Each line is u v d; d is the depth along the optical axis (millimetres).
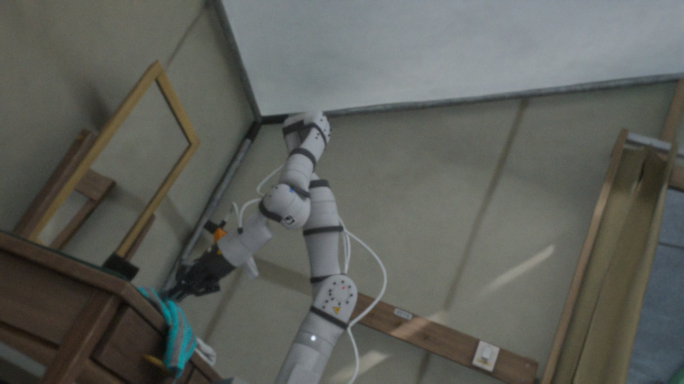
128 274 1741
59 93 1859
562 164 2825
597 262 2479
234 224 2843
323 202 1783
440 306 2627
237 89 2798
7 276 1416
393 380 2514
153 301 1572
